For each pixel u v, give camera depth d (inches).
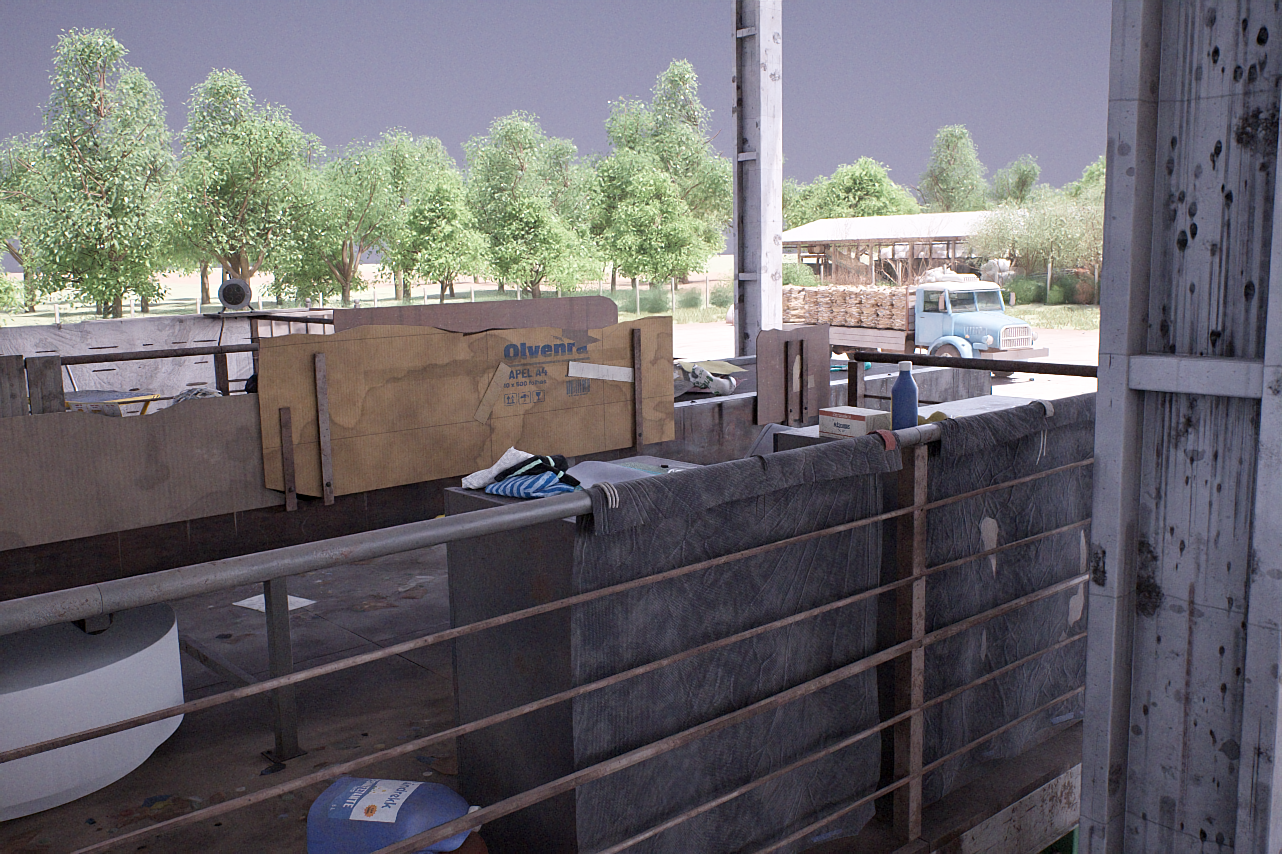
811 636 102.10
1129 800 115.76
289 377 126.09
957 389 212.92
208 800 122.29
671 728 90.78
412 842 72.58
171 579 61.50
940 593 113.13
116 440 115.10
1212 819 109.59
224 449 122.48
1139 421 109.42
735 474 89.22
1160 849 113.90
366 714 144.44
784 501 96.18
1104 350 108.04
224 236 1965.96
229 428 122.60
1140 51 102.35
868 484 103.63
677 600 90.03
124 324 337.40
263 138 1956.60
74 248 1835.16
